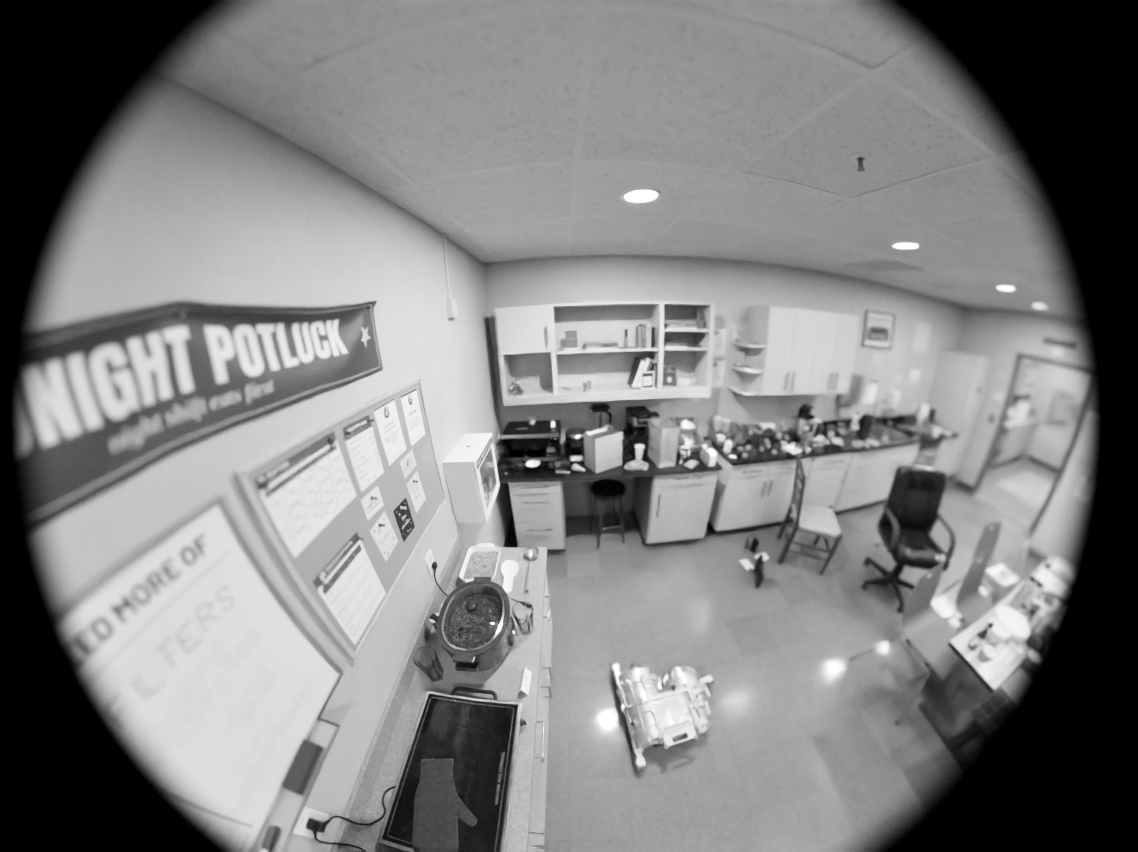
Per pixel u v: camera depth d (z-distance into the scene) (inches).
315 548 23.29
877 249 49.52
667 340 101.80
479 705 30.09
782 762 32.86
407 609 38.43
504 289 97.47
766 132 21.29
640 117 22.44
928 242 34.95
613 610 80.56
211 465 14.21
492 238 66.37
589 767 40.57
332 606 23.76
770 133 21.27
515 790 20.94
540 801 28.32
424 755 23.06
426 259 51.08
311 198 21.81
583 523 122.63
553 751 44.25
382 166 27.02
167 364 10.84
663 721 42.32
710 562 93.70
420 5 8.50
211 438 14.36
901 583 59.51
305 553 21.90
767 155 25.77
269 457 19.18
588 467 96.63
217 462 14.73
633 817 30.20
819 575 76.97
